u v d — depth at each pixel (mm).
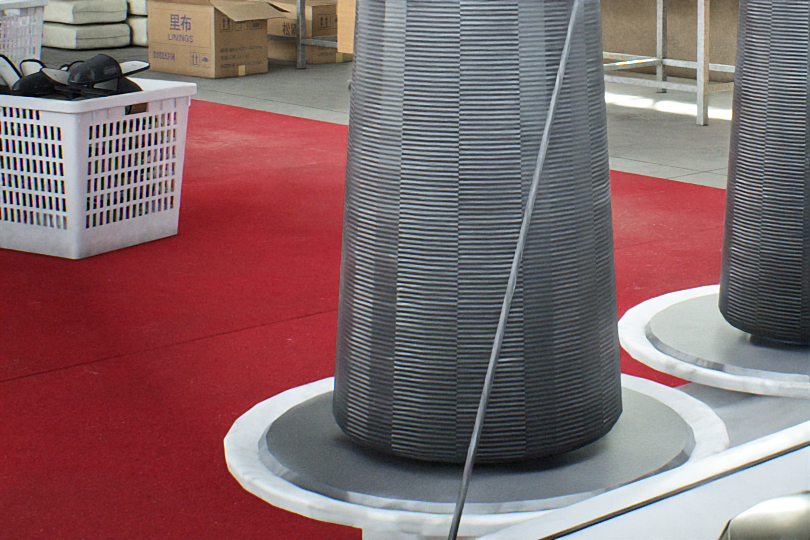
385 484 434
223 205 6460
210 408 4061
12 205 5686
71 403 4094
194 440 3836
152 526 3339
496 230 438
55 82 5726
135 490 3530
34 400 4115
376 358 447
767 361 543
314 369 4378
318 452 457
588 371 452
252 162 7389
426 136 439
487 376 97
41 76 5824
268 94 9563
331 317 4879
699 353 552
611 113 8901
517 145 439
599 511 178
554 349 444
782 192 553
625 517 176
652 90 9813
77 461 3698
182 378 4296
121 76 5746
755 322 559
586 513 178
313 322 4825
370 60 450
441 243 439
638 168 7298
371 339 448
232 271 5420
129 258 5590
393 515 414
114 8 11838
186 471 3641
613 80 8895
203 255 5638
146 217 5824
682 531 172
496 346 99
